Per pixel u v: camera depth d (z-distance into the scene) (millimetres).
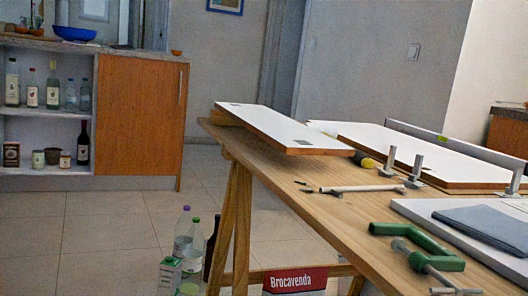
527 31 2306
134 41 6999
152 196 2970
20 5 9236
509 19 2246
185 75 2909
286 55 4478
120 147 2879
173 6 4135
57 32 2874
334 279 2196
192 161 3902
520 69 2357
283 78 4531
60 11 6105
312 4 3611
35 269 1974
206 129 1401
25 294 1797
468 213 779
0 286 1832
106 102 2779
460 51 2196
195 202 2957
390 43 2683
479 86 2291
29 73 2851
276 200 3190
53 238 2260
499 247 674
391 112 2652
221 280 1535
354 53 3030
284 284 1461
